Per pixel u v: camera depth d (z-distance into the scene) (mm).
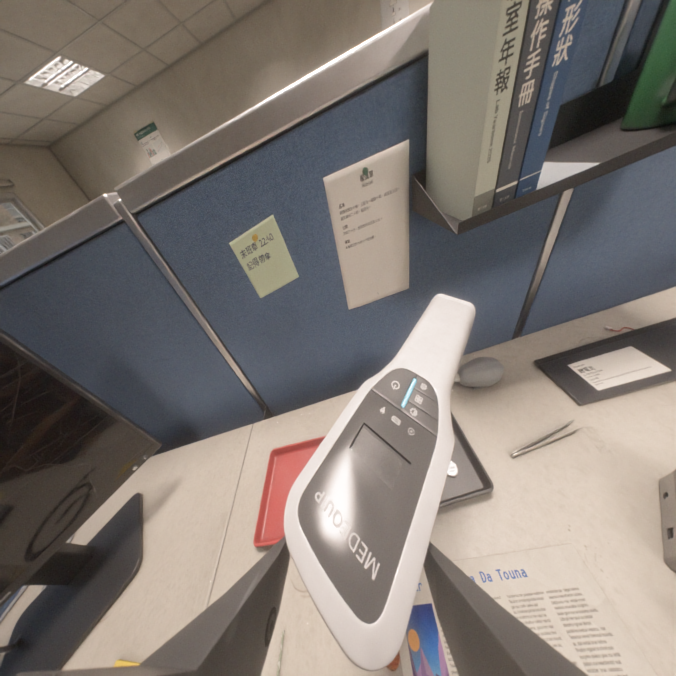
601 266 423
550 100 180
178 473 496
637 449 264
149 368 478
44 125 2676
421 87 261
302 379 538
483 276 415
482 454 316
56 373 295
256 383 533
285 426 481
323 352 493
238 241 343
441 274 405
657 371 306
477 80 182
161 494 472
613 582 208
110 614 344
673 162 329
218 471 461
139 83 2779
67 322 399
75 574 398
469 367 372
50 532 322
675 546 200
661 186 348
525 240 381
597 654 187
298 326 446
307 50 2759
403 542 77
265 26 2625
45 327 401
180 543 383
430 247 374
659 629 186
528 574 229
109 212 306
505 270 411
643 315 373
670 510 216
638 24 246
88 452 336
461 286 423
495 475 295
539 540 242
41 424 294
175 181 292
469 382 369
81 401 319
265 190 308
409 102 268
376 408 118
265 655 70
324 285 399
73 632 335
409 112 273
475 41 176
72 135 3024
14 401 273
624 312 388
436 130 258
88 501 349
